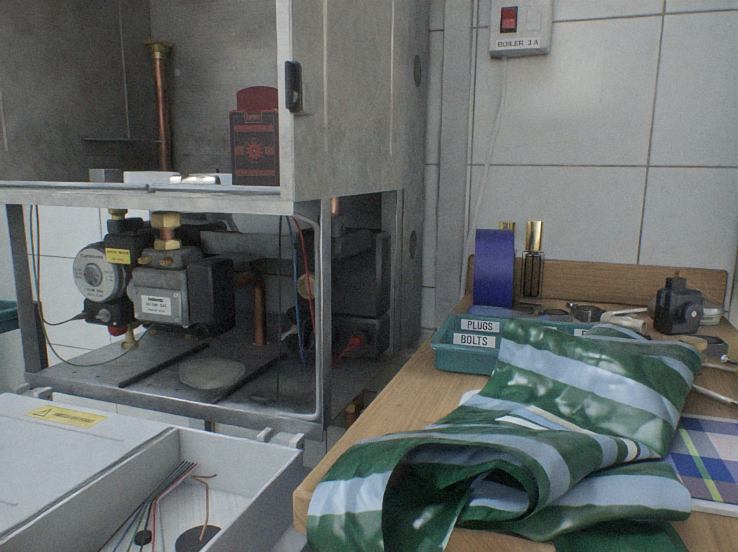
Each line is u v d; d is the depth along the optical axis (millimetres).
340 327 770
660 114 777
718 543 302
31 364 717
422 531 310
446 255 894
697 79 754
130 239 628
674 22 751
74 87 746
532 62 819
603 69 790
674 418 397
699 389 492
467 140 865
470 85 854
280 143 474
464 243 902
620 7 769
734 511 323
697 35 745
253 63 821
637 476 307
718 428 426
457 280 895
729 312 794
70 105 742
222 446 579
